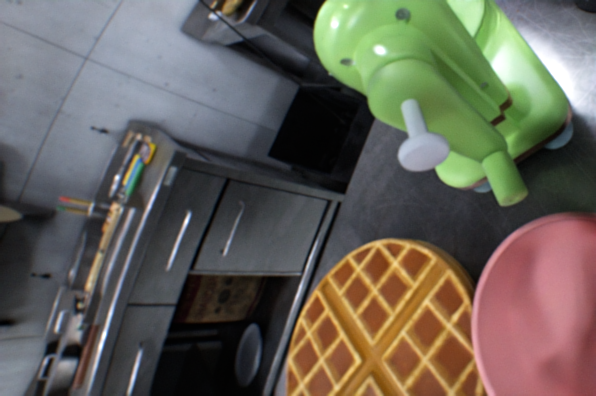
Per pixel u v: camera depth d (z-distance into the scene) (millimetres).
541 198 231
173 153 867
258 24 1049
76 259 920
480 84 171
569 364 165
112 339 728
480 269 234
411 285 211
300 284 1290
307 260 1325
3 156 835
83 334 723
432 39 135
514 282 195
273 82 1725
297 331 225
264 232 1153
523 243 187
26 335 881
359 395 182
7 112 838
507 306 189
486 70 168
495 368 160
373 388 182
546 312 183
